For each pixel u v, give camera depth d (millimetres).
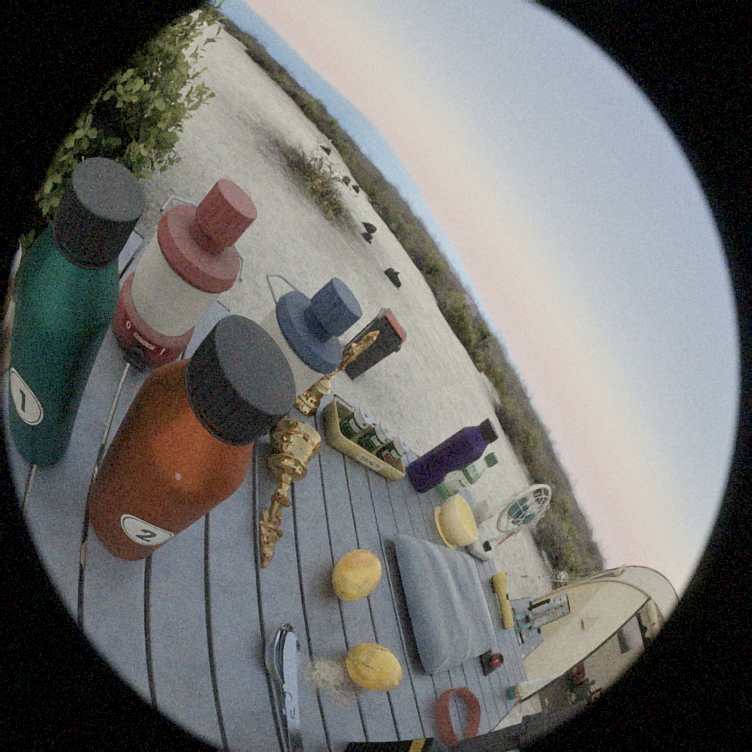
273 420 141
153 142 876
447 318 11992
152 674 147
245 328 151
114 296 138
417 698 350
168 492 137
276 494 370
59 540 145
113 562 183
